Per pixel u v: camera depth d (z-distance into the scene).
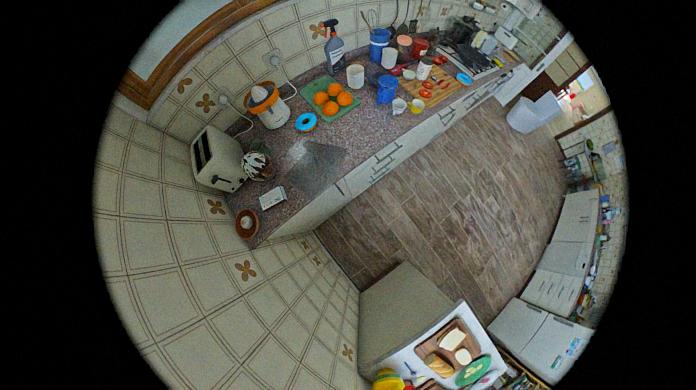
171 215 0.235
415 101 0.536
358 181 0.879
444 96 0.571
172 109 0.245
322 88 0.587
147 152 0.182
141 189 0.149
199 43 0.175
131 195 0.111
